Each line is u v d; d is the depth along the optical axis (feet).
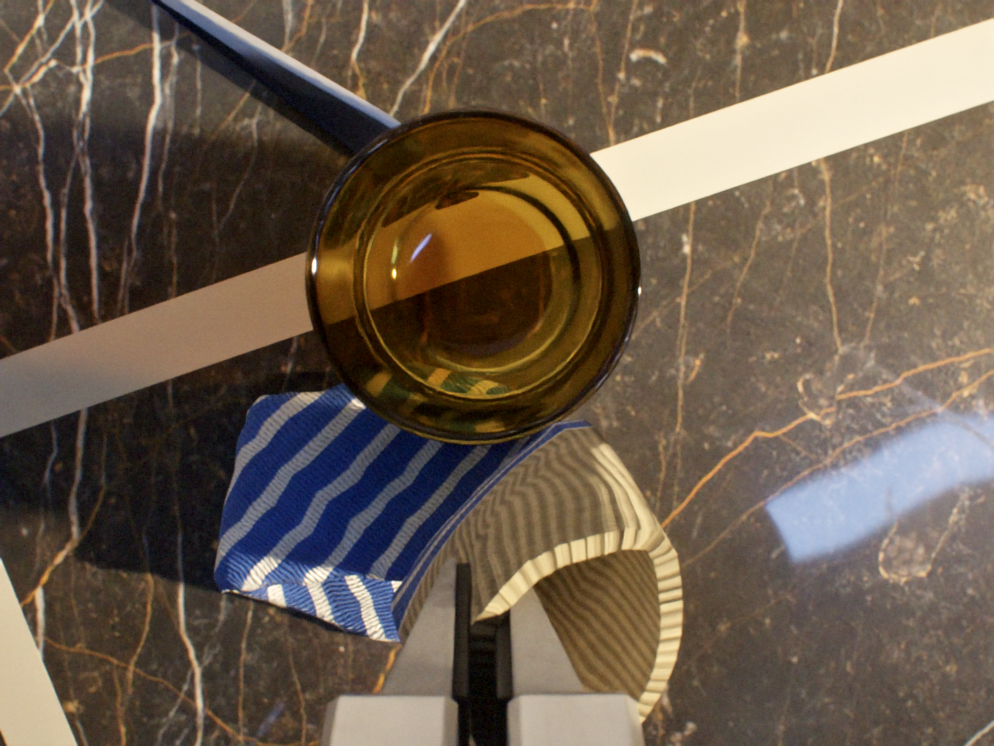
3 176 0.885
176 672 0.930
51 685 0.933
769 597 0.909
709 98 0.864
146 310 0.894
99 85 0.874
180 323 0.894
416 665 0.344
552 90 0.866
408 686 0.333
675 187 0.872
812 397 0.889
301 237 0.884
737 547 0.905
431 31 0.863
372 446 0.856
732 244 0.876
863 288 0.878
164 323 0.895
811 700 0.918
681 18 0.857
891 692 0.916
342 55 0.867
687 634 0.914
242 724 0.934
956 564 0.902
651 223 0.876
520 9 0.859
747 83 0.861
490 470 0.841
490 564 0.388
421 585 0.517
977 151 0.863
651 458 0.898
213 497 0.911
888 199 0.869
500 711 0.348
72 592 0.924
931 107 0.859
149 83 0.873
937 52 0.854
